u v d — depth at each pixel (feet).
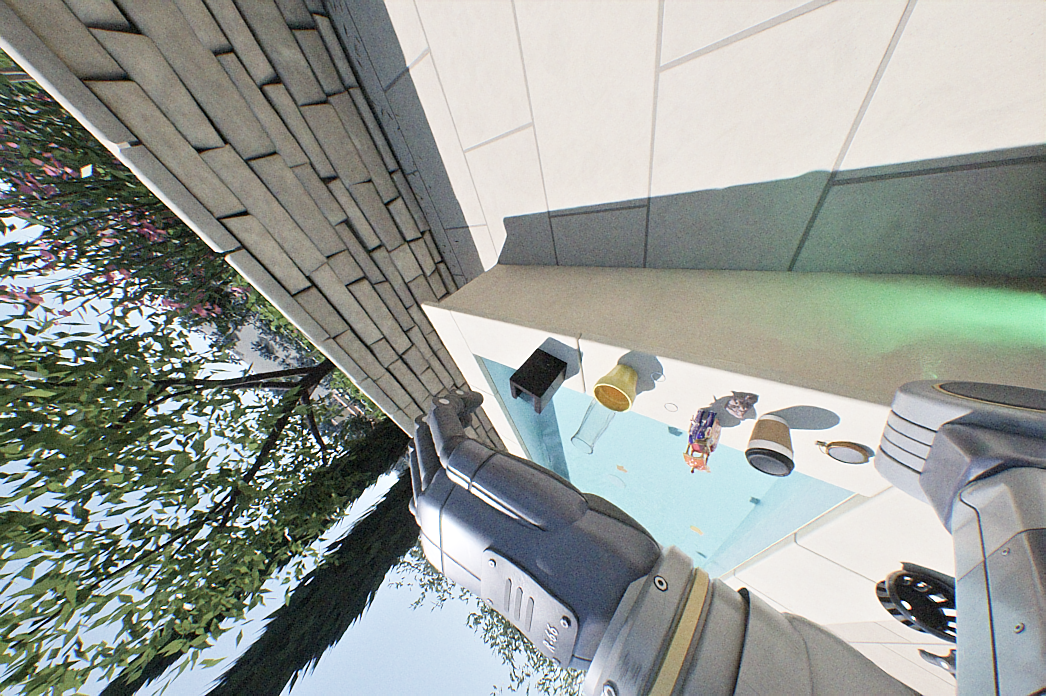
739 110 1.933
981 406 0.544
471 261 5.185
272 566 13.331
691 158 2.261
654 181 2.527
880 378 1.426
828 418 1.418
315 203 3.858
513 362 3.315
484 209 4.084
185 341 10.452
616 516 0.306
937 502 0.536
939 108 1.495
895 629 4.711
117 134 2.536
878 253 1.978
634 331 2.279
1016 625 0.272
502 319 2.884
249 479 10.315
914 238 1.835
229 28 2.906
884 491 1.519
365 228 4.423
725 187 2.251
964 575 0.382
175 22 2.658
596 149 2.646
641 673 0.210
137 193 5.841
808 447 1.603
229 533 9.826
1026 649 0.251
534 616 0.287
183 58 2.740
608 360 2.195
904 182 1.715
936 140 1.561
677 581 0.250
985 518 0.412
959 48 1.365
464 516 0.330
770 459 1.428
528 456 6.383
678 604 0.235
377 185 4.396
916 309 1.697
